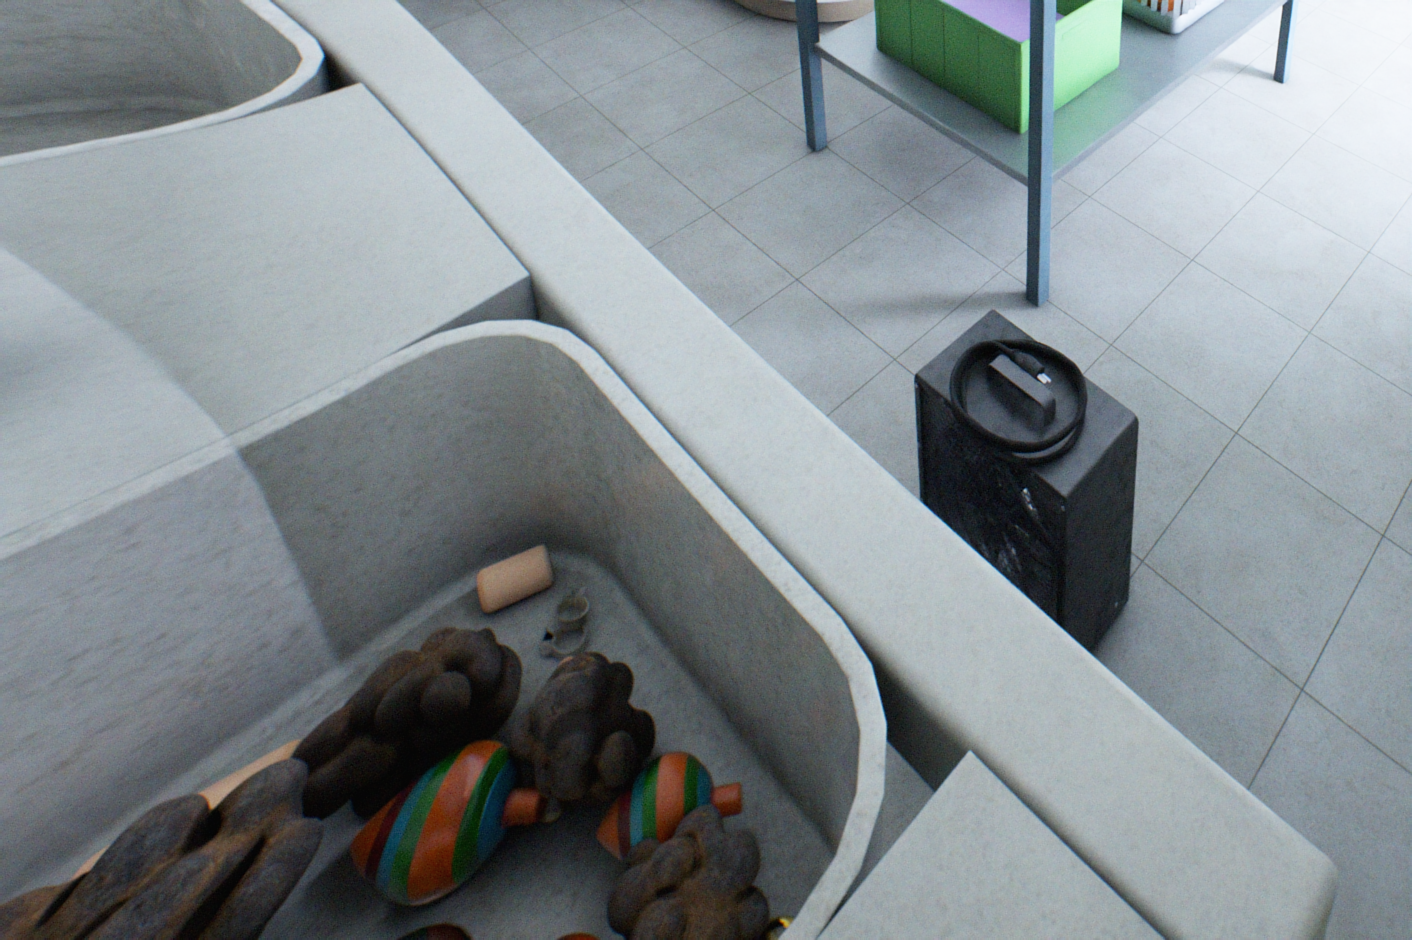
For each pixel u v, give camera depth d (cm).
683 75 256.8
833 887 39.1
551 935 49.2
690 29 274.9
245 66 91.5
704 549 53.7
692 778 50.9
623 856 49.4
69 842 53.9
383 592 59.0
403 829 48.6
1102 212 229.3
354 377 55.9
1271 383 193.2
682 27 275.4
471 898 50.4
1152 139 254.6
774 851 53.0
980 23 204.4
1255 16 260.0
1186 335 201.0
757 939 48.7
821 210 220.5
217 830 48.5
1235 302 210.0
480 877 51.0
